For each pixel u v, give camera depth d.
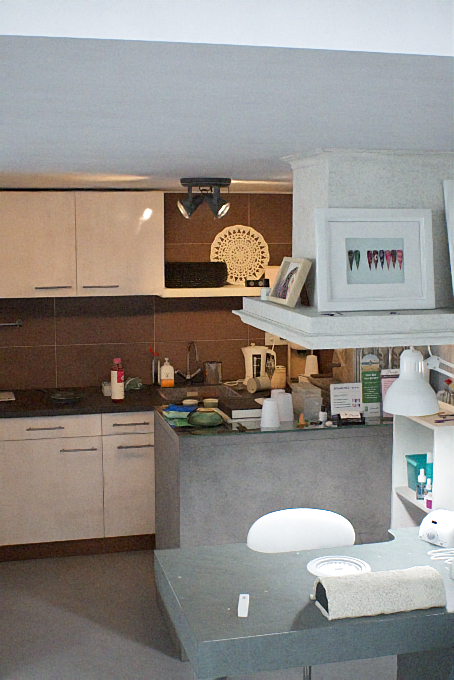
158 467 4.220
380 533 3.970
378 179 2.459
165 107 1.559
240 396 5.196
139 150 2.474
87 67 1.155
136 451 4.999
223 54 1.069
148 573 4.799
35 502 4.896
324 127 1.885
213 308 5.626
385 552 2.880
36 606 4.373
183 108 1.573
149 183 4.500
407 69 1.170
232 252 5.613
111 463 4.973
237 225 5.587
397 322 2.338
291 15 1.021
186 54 1.069
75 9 0.964
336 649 2.358
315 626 2.347
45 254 4.997
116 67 1.156
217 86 1.321
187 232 5.529
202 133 2.012
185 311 5.585
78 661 3.817
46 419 4.857
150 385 5.552
